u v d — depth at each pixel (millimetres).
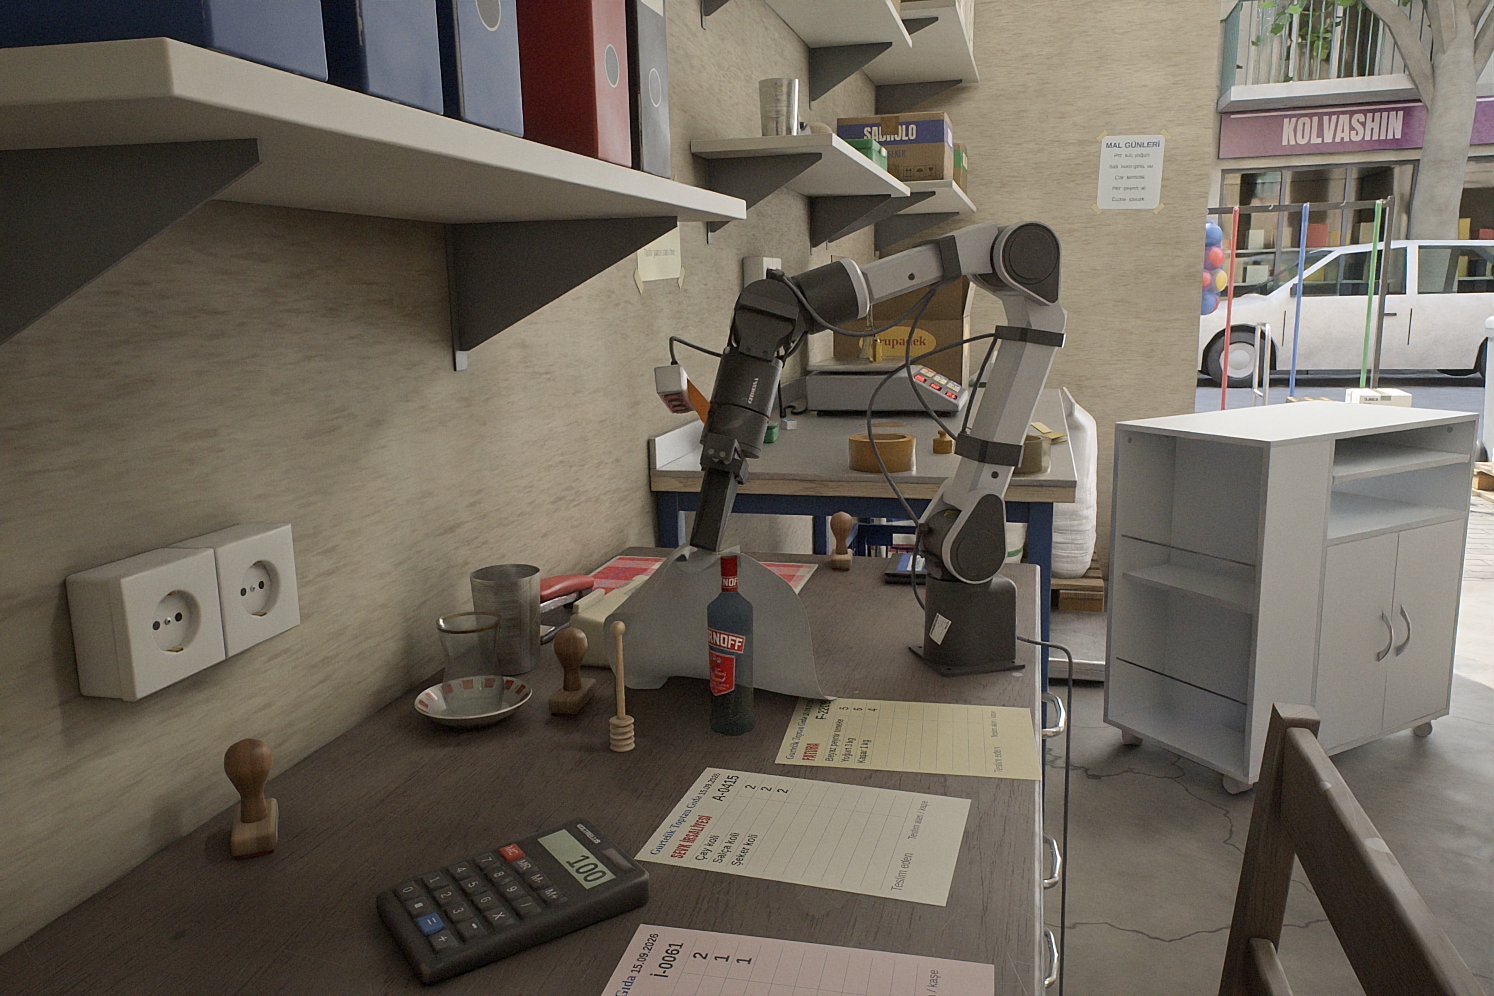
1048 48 3899
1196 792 2457
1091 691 3063
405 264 1053
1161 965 1846
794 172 1951
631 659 1048
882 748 913
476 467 1197
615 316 1579
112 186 519
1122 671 2698
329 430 947
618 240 1085
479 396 1199
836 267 1012
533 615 1107
